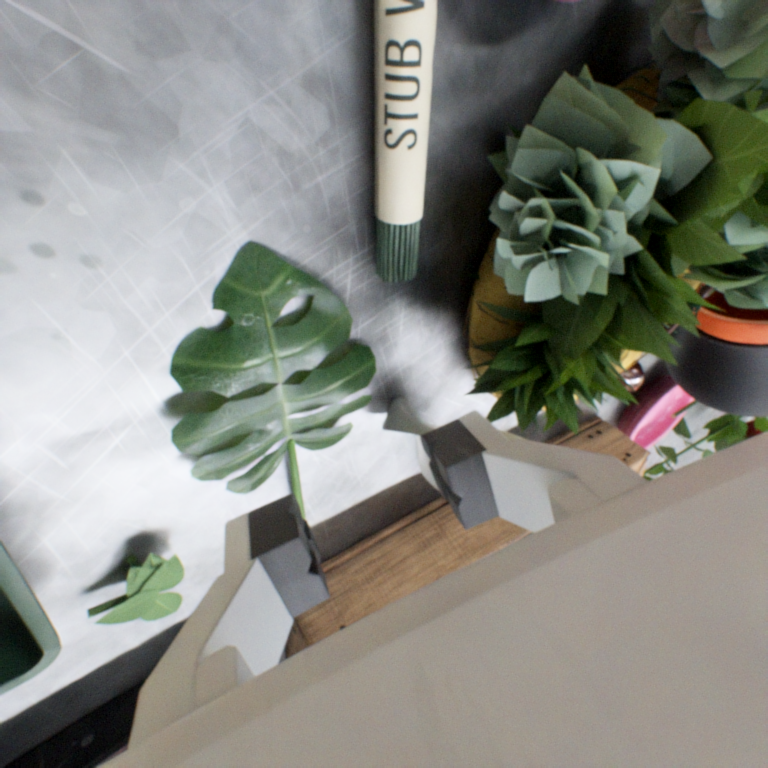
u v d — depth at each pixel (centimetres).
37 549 27.7
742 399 51.9
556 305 30.5
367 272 29.6
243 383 27.8
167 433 28.0
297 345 28.6
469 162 29.6
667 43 28.8
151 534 31.5
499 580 6.7
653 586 6.1
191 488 31.2
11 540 26.6
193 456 29.9
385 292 31.3
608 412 65.4
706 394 54.0
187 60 19.6
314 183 24.8
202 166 21.7
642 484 7.6
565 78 23.2
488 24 25.8
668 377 66.3
